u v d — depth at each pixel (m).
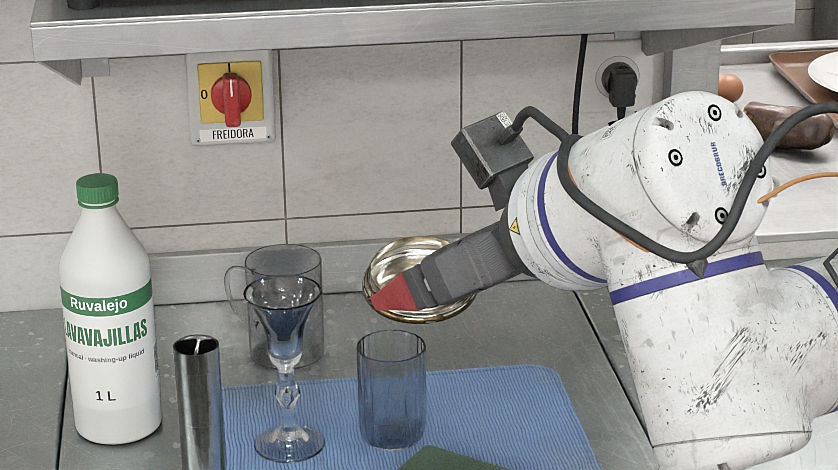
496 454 1.613
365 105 1.868
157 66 1.817
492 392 1.721
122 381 1.608
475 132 1.206
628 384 1.741
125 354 1.598
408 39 1.362
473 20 1.364
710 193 1.035
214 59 1.747
